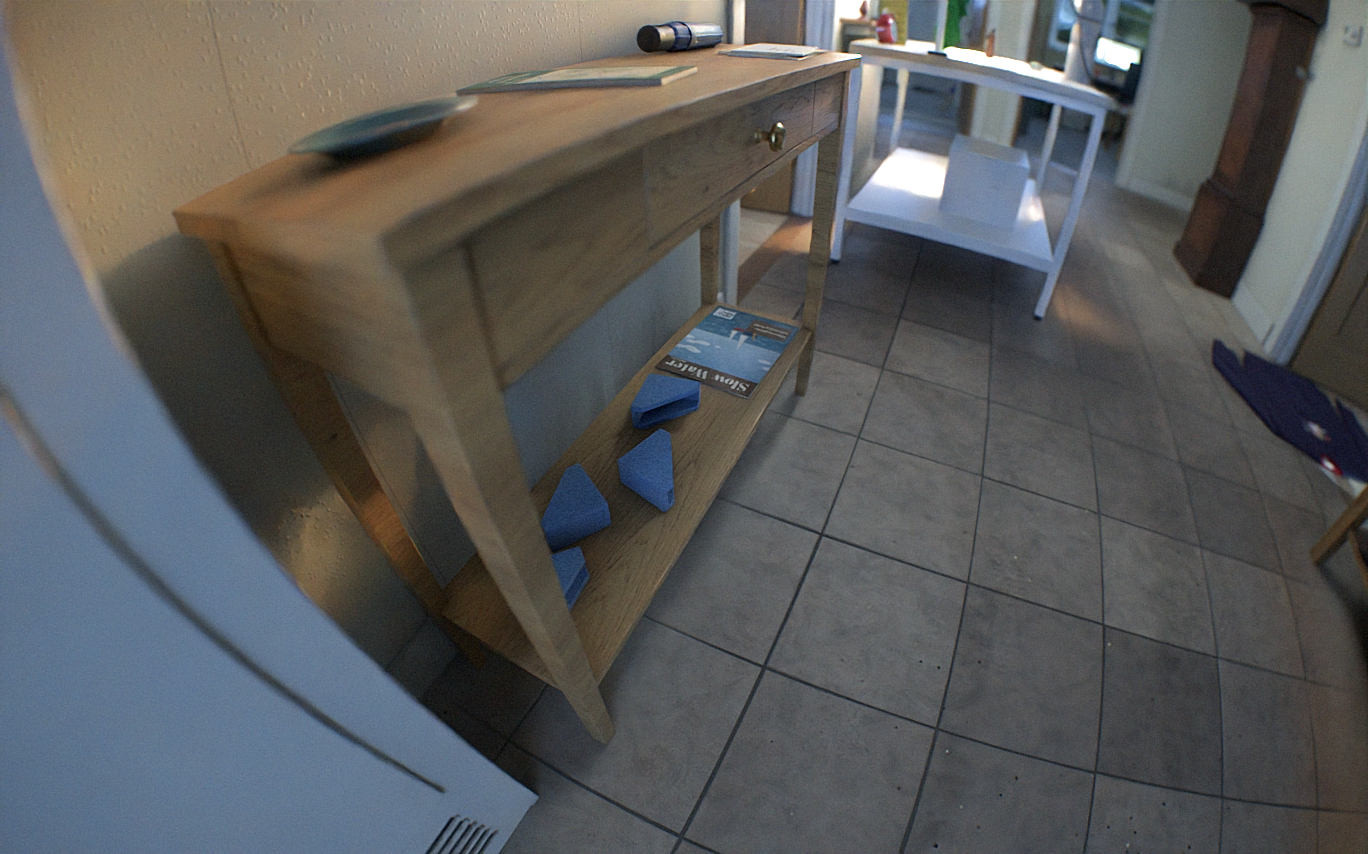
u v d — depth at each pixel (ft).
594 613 2.340
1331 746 1.692
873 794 2.224
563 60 2.259
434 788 1.309
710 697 2.660
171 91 0.895
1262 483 3.515
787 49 2.499
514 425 2.859
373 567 2.153
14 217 0.279
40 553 0.368
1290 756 1.780
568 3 2.122
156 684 0.540
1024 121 14.230
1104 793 2.014
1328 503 3.225
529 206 0.985
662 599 3.113
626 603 2.380
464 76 1.812
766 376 3.616
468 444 1.005
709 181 1.664
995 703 2.512
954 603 3.012
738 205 4.683
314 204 0.783
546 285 1.112
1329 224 3.779
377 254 0.654
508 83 1.636
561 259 1.130
